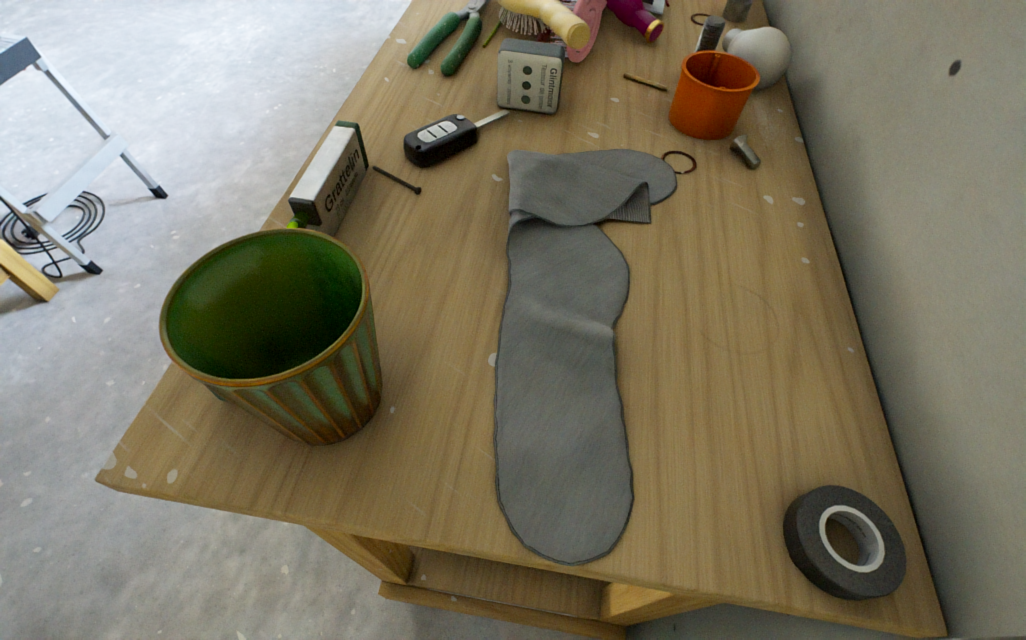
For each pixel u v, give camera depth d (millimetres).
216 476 264
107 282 1389
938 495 263
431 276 352
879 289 337
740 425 297
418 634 948
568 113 479
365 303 214
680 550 255
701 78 481
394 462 274
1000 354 241
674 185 421
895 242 328
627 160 436
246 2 2393
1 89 1886
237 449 273
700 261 374
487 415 293
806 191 429
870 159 370
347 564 1011
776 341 335
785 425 299
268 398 206
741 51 491
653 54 555
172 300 211
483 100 484
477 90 494
